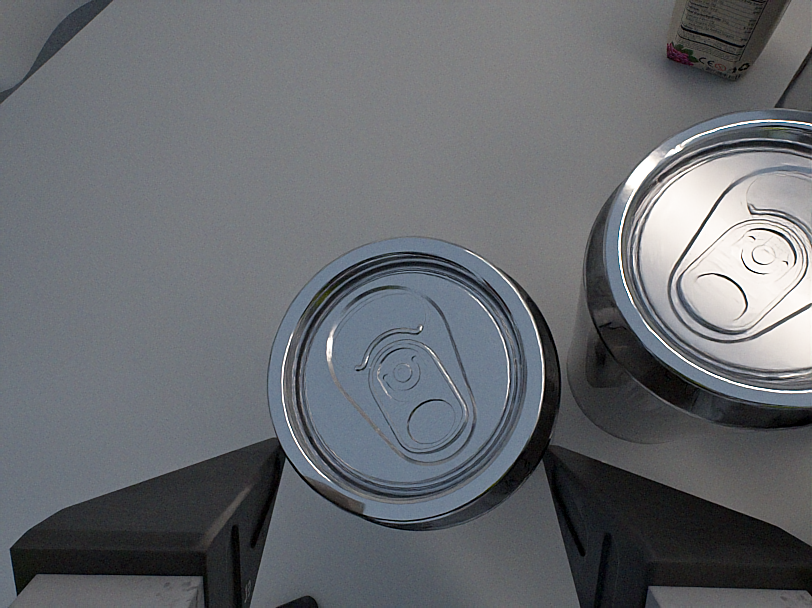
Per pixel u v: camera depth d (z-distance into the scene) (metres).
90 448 0.327
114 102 0.389
